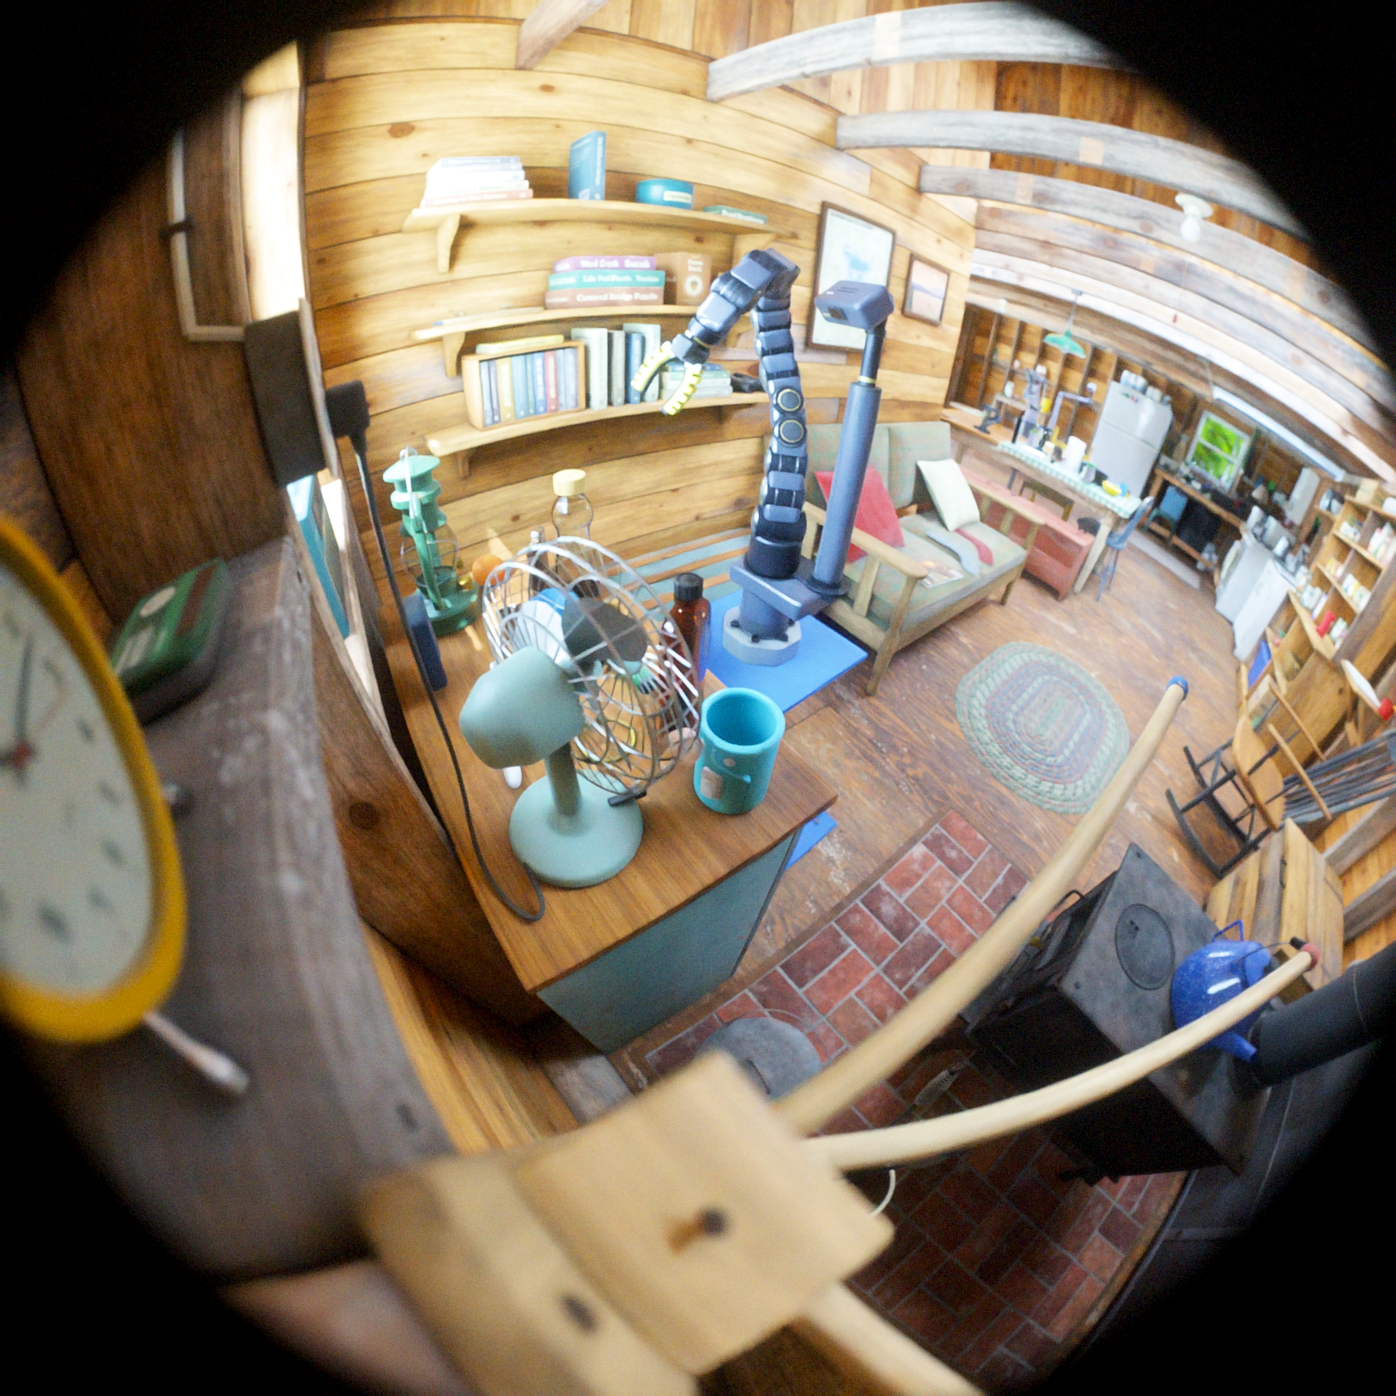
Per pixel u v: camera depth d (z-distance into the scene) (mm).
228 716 127
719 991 1170
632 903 488
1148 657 2431
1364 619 898
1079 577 2814
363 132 451
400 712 853
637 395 1274
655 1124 73
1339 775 849
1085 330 3693
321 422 200
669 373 1288
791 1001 1148
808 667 1022
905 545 2079
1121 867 764
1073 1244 507
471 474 1295
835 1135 881
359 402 221
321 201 529
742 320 1373
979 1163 771
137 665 111
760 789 549
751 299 473
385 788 400
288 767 125
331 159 460
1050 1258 498
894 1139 131
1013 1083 768
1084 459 2976
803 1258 52
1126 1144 503
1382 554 784
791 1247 54
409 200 660
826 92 840
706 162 949
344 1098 62
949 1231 642
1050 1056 677
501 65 470
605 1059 986
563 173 807
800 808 581
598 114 702
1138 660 2388
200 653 128
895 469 2195
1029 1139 790
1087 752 1809
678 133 837
